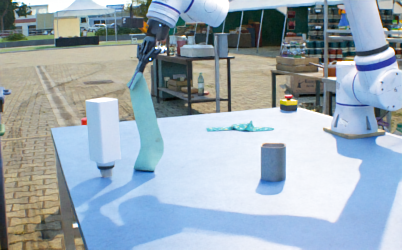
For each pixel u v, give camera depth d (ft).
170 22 5.050
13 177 13.128
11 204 11.009
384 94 5.767
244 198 4.341
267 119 7.913
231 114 8.436
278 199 4.286
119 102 26.268
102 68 49.471
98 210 4.117
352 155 5.619
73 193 4.556
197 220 3.872
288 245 3.365
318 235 3.505
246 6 73.560
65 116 22.580
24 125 20.573
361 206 4.026
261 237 3.517
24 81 39.658
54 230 9.555
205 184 4.760
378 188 4.449
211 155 5.819
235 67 45.755
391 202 4.075
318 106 14.105
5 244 8.287
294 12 61.138
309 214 3.913
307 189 4.517
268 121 7.749
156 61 25.150
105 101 4.857
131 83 5.073
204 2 5.117
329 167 5.183
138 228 3.732
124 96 28.487
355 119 6.470
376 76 5.787
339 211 3.943
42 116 22.678
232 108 23.371
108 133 4.923
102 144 4.883
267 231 3.618
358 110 6.465
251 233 3.593
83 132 7.287
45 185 12.411
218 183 4.780
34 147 16.603
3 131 4.943
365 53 5.789
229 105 21.489
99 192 4.580
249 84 32.529
